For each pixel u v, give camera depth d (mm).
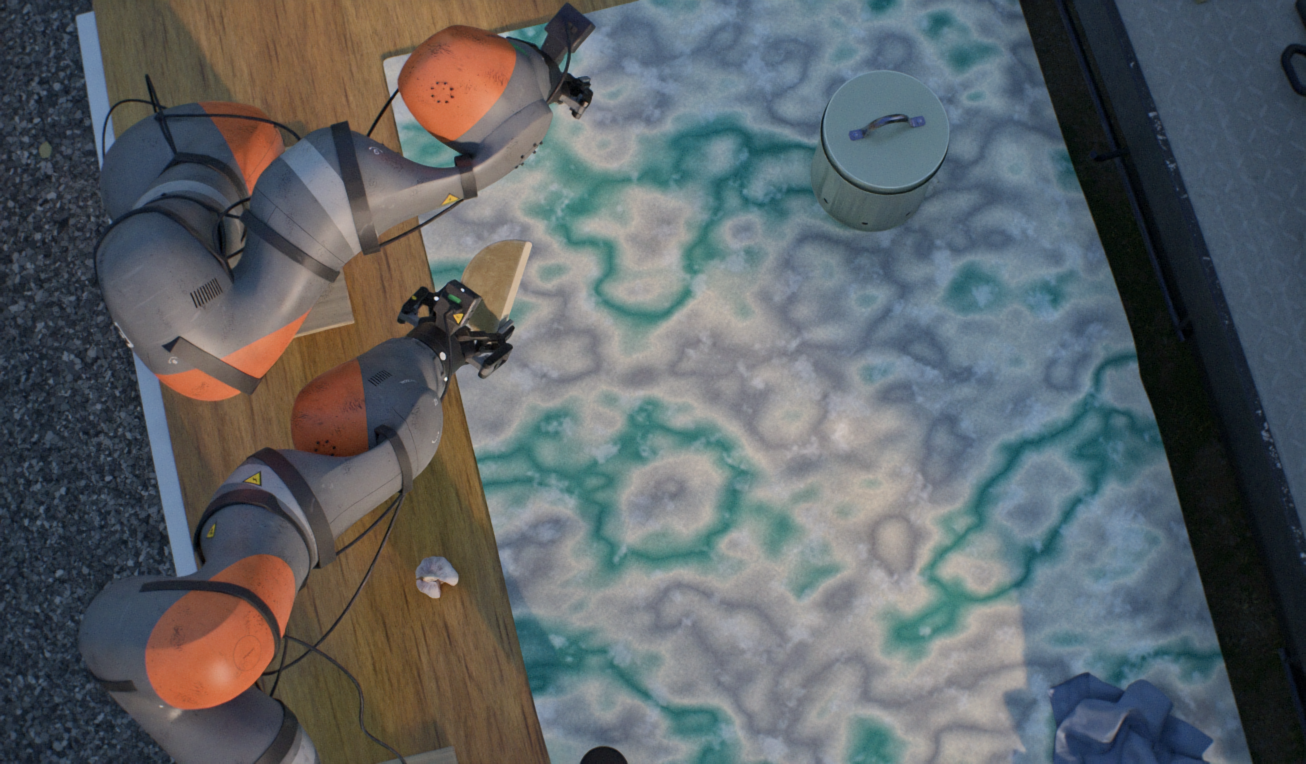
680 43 2805
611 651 2603
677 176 2758
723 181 2756
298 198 1965
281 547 1980
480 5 2822
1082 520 2643
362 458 2092
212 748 1969
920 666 2598
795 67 2797
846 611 2616
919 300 2717
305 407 2147
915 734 2573
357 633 2610
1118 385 2716
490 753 2574
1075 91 3707
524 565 2625
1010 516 2647
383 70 2798
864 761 2569
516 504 2648
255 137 2301
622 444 2668
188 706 1890
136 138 2303
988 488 2656
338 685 2593
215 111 2319
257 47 2806
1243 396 2565
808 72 2796
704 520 2642
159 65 2800
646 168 2760
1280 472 2528
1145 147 2688
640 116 2779
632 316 2710
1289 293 2599
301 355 2699
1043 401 2682
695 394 2685
